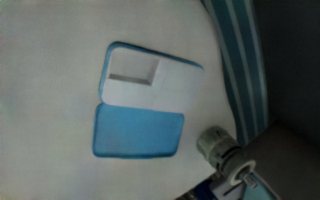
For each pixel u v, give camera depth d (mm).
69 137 144
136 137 156
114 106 133
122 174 190
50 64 112
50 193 166
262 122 250
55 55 111
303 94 202
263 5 178
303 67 179
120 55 126
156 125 162
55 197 171
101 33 116
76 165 161
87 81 128
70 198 180
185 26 135
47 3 94
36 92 117
